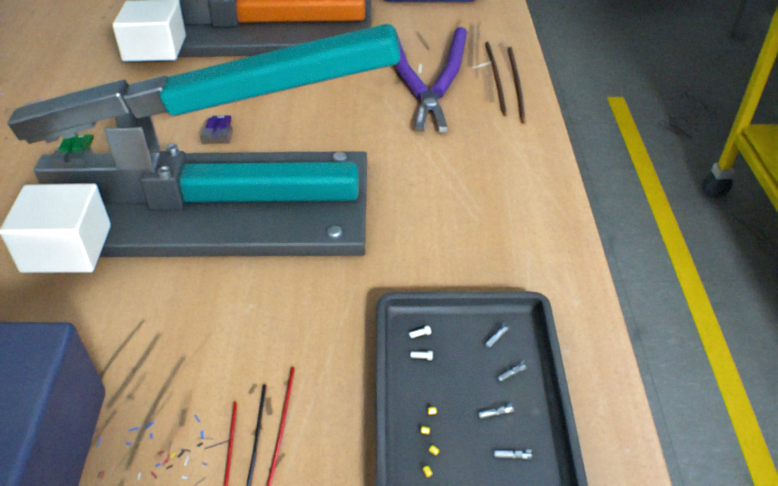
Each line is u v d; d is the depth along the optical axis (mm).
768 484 1264
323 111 598
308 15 675
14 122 450
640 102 2120
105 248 473
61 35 698
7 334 345
